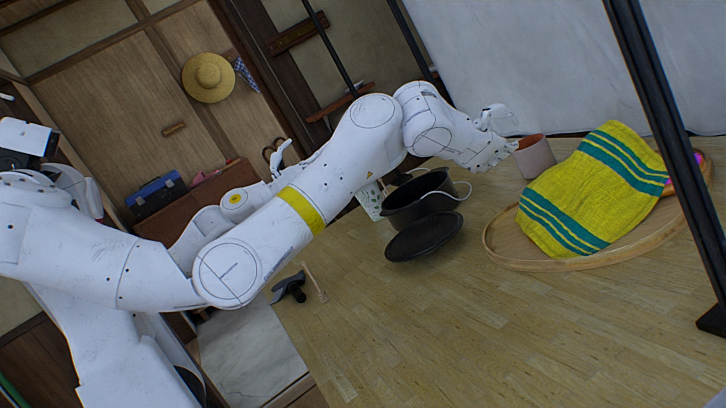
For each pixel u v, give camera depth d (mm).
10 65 3625
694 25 886
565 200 926
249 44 2203
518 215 1033
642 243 761
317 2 2284
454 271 1002
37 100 3748
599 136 904
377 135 737
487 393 677
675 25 908
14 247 618
